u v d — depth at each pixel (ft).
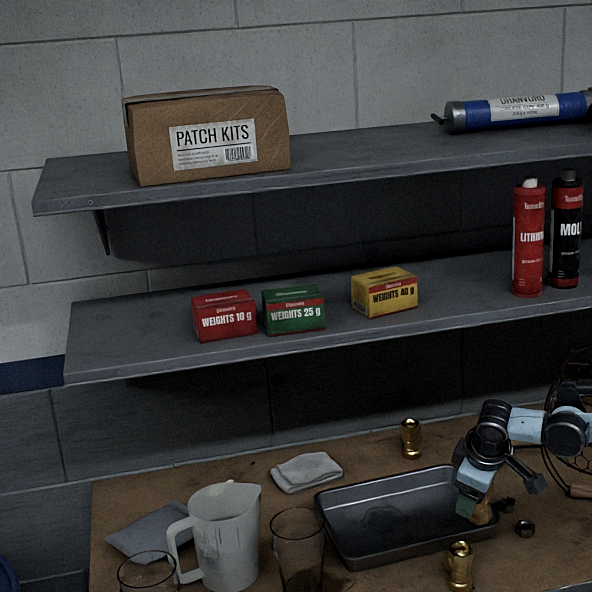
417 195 5.829
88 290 5.490
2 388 5.562
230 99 4.259
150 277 5.561
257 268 5.720
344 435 6.320
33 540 5.975
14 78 4.974
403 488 5.546
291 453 6.106
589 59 5.810
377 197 5.763
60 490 5.901
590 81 5.865
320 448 6.149
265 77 5.322
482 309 4.967
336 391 6.174
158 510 5.321
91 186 4.342
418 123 5.593
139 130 4.175
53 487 5.881
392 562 4.901
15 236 5.268
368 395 6.250
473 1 5.483
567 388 3.964
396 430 6.333
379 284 4.874
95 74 5.075
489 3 5.513
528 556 4.911
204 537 4.611
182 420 5.951
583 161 6.053
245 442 6.131
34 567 6.045
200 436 6.026
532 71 5.737
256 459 6.055
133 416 5.851
